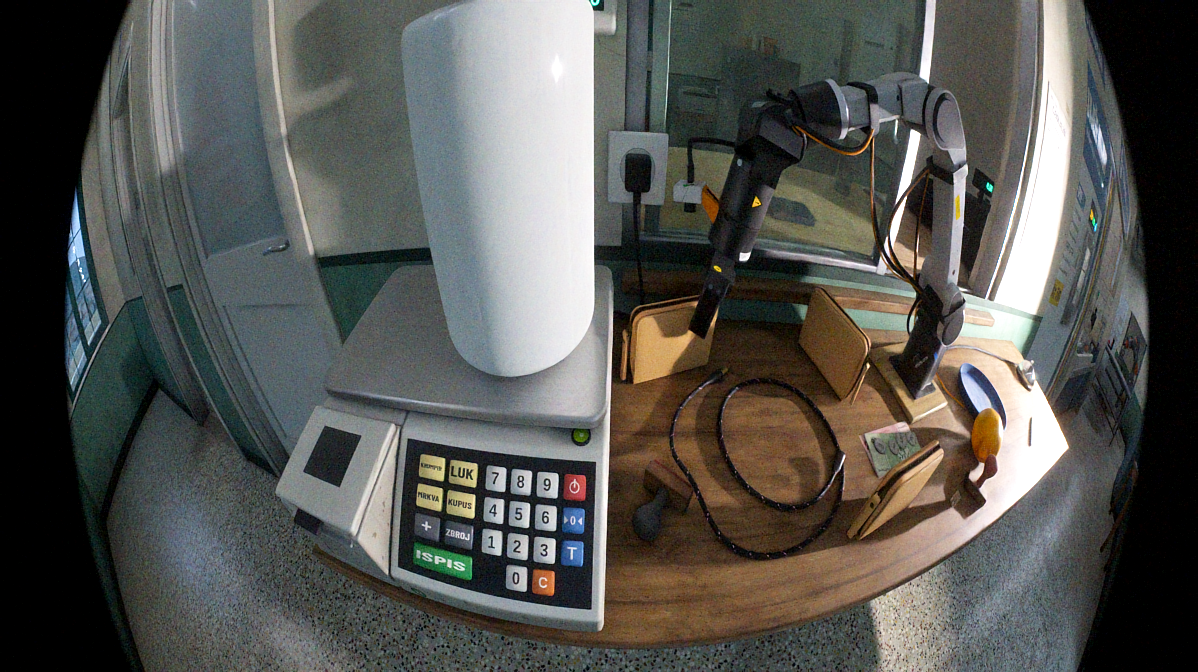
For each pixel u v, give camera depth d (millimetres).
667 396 465
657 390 472
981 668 463
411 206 494
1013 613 501
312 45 333
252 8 249
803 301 521
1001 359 493
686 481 351
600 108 424
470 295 253
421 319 367
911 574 256
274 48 308
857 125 286
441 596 247
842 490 345
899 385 451
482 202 215
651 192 471
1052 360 642
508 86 182
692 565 312
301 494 215
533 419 285
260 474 1157
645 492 370
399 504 268
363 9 325
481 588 248
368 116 413
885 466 362
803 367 500
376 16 335
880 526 309
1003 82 479
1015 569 647
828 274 523
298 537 1016
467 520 266
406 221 508
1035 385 411
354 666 754
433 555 251
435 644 896
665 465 393
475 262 237
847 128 288
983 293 530
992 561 772
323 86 374
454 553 254
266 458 1062
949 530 273
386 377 304
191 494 858
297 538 1011
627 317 567
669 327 440
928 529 286
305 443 252
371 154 445
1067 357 706
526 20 167
